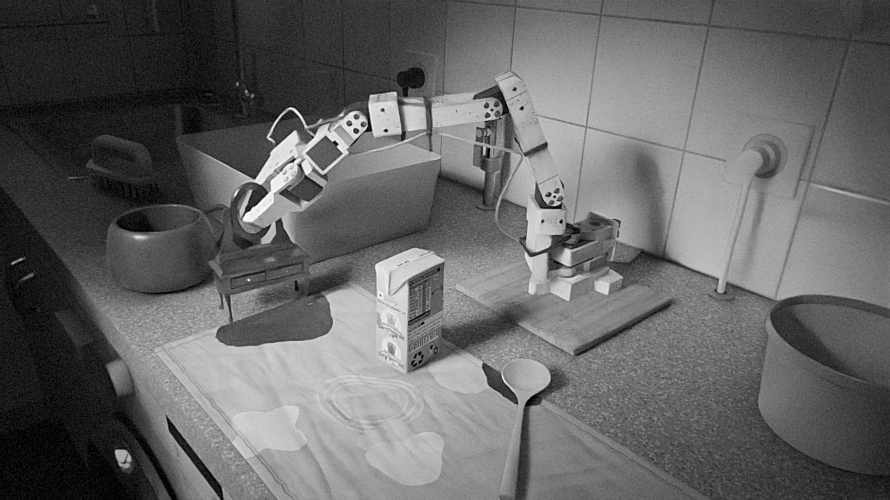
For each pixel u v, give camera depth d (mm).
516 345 653
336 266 805
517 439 510
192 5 1738
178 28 1752
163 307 697
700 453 516
